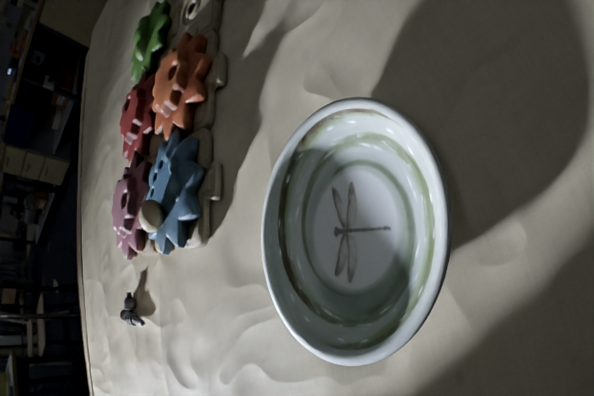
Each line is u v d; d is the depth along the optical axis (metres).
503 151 0.117
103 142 0.360
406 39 0.148
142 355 0.251
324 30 0.177
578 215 0.097
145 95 0.256
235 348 0.188
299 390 0.160
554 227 0.102
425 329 0.129
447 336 0.123
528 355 0.103
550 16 0.107
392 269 0.130
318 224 0.153
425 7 0.143
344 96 0.165
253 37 0.212
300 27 0.188
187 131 0.225
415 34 0.145
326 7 0.178
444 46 0.136
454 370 0.119
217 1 0.233
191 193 0.204
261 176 0.191
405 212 0.129
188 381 0.211
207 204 0.209
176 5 0.269
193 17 0.249
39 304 1.976
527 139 0.112
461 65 0.131
